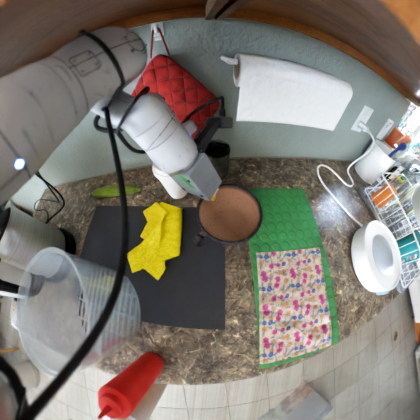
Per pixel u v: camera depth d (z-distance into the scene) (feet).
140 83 0.784
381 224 0.955
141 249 1.058
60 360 1.815
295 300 0.888
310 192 1.405
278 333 0.775
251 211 1.140
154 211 1.275
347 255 1.038
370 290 0.772
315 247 1.095
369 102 0.879
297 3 0.210
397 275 0.680
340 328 0.720
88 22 0.237
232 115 1.188
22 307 0.639
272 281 0.974
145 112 0.469
